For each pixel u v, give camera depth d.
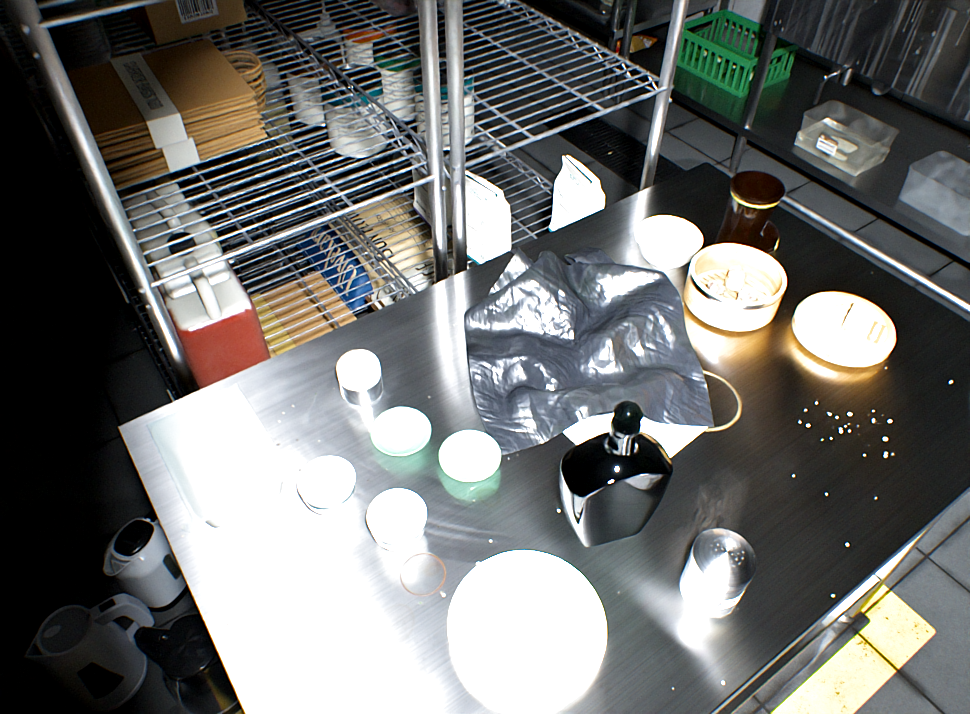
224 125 1.148
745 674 0.803
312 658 0.813
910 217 2.382
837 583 0.875
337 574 0.882
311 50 1.459
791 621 0.843
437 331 1.165
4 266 2.520
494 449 0.988
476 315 1.164
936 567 1.760
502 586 0.865
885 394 1.077
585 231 1.343
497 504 0.949
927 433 1.028
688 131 3.136
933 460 0.997
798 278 1.254
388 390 1.081
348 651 0.819
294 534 0.918
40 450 1.990
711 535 0.821
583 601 0.847
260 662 0.810
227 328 1.172
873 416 1.049
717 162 2.971
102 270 2.506
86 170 0.838
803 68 3.099
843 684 1.574
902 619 1.673
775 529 0.925
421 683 0.795
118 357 2.227
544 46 3.700
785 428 1.034
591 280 1.202
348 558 0.896
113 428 2.042
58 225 2.679
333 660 0.812
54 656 1.368
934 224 2.356
